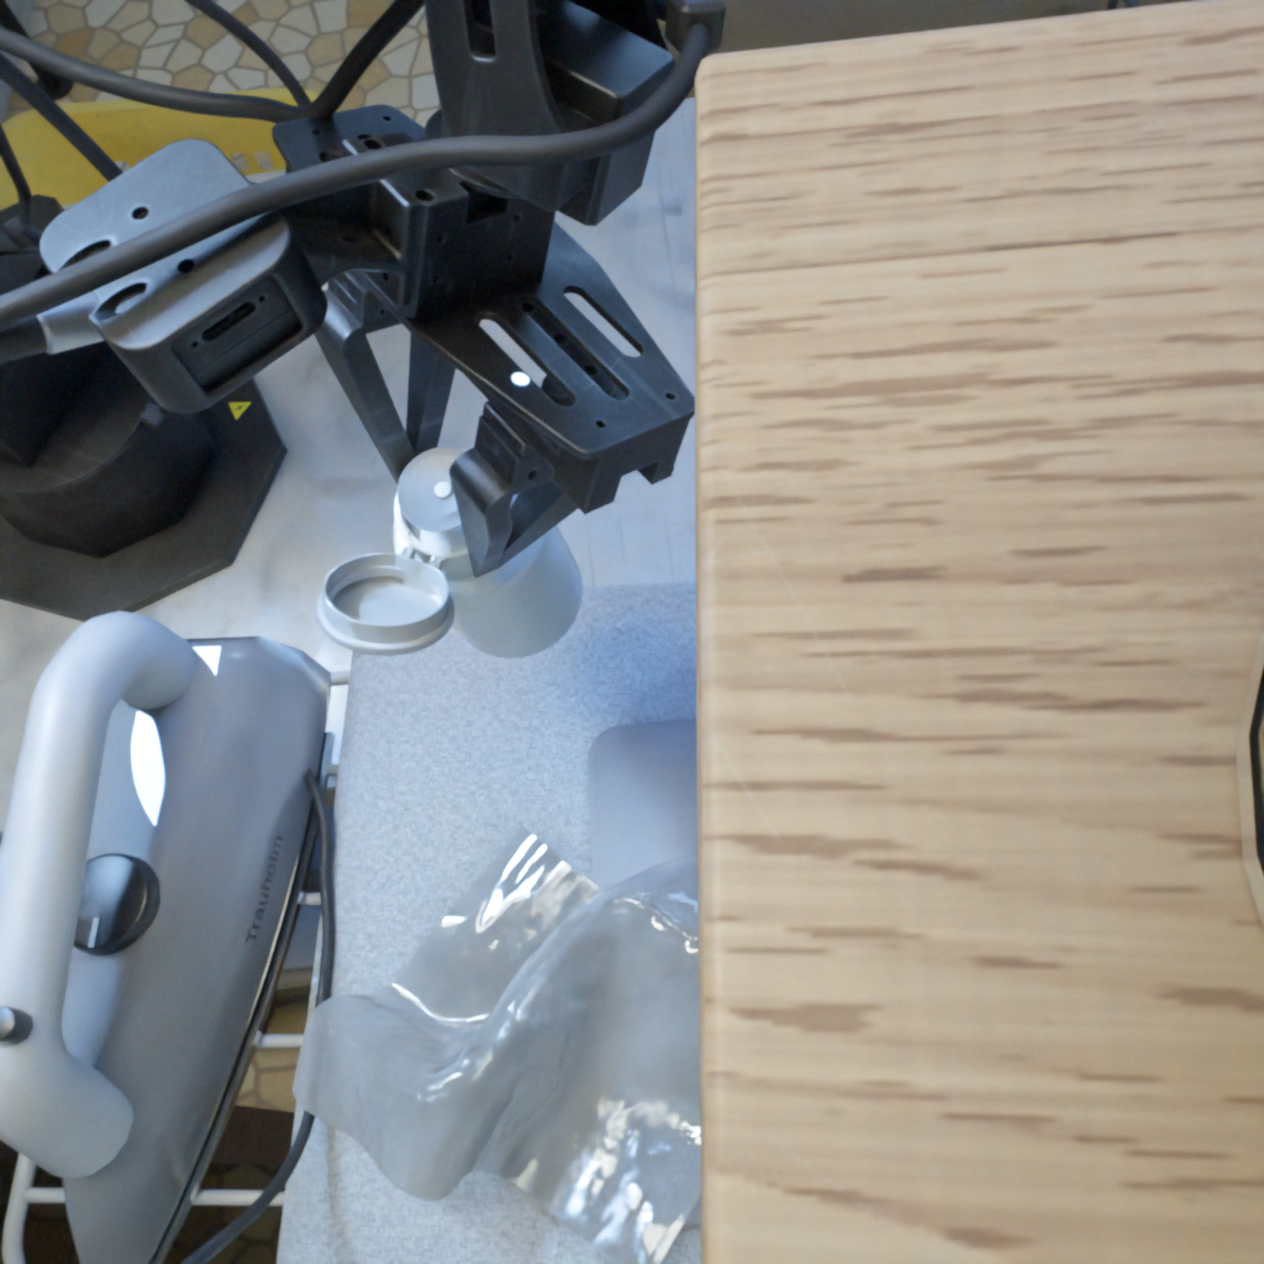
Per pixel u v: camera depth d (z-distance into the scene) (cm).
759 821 10.0
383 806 58.7
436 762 59.2
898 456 11.2
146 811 54.0
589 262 36.2
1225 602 10.2
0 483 71.7
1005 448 11.0
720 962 9.7
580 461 32.5
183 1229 136.9
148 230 28.2
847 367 11.6
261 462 78.8
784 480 11.2
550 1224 50.7
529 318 34.1
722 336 11.9
